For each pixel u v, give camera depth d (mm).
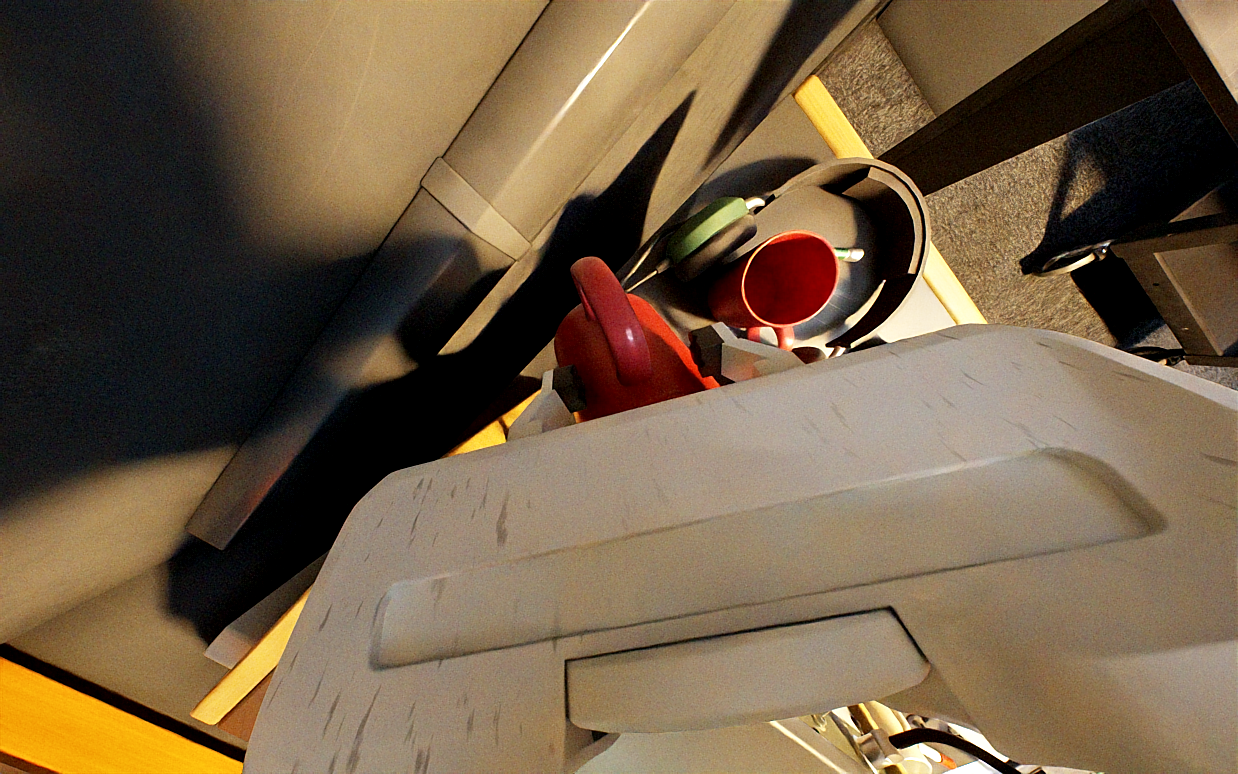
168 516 229
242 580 298
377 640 59
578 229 403
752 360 100
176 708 228
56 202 86
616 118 197
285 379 209
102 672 218
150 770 201
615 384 124
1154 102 818
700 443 69
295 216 135
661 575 54
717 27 274
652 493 63
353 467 463
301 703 52
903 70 814
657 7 149
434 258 181
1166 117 827
